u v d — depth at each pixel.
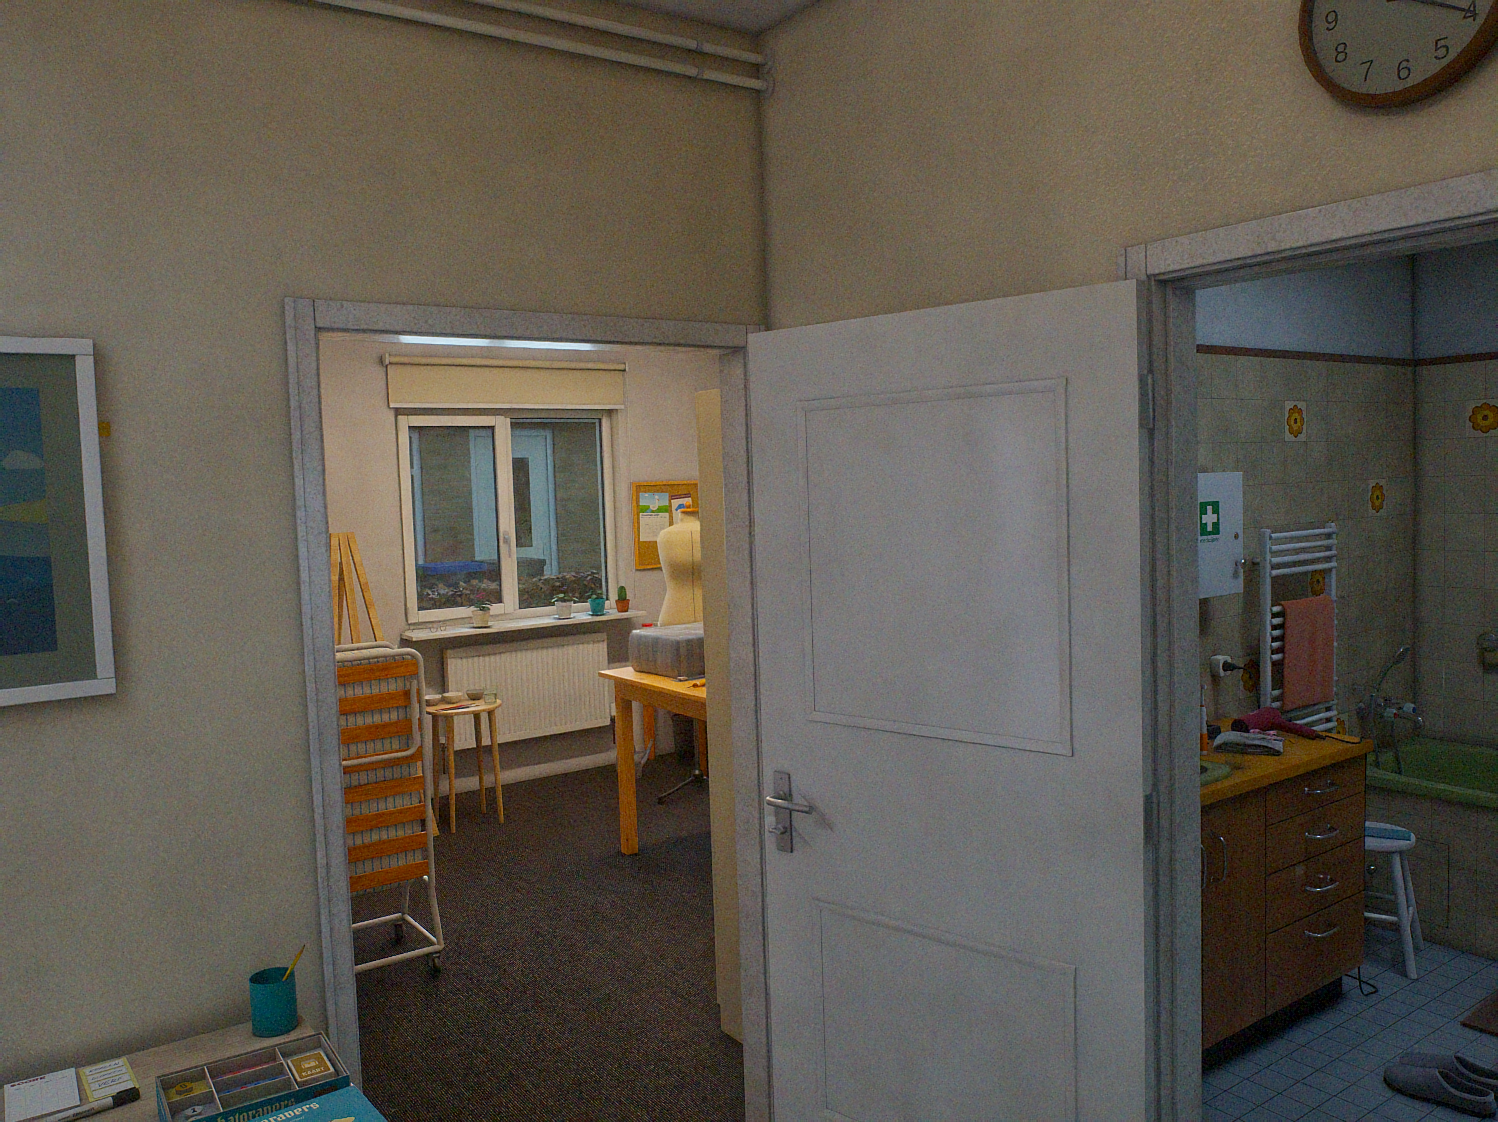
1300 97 1.726
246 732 2.182
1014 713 2.112
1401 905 3.853
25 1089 1.930
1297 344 4.224
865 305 2.550
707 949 4.287
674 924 4.541
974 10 2.237
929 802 2.245
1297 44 1.724
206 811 2.146
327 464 6.148
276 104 2.176
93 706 2.033
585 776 6.912
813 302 2.697
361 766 4.042
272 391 2.190
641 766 6.890
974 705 2.165
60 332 1.986
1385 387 4.586
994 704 2.137
